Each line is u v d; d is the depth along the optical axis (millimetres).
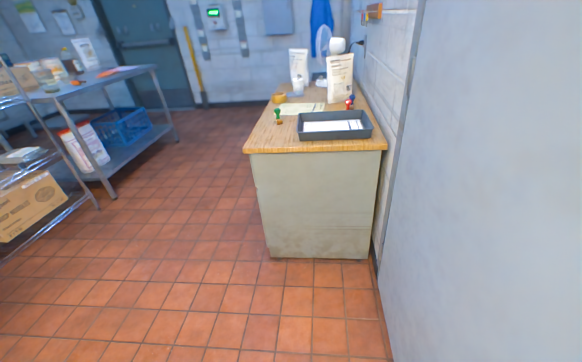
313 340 1133
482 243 441
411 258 802
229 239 1692
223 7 3435
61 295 1426
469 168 476
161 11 3630
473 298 470
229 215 1899
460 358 519
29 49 3988
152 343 1173
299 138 1108
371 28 1402
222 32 3624
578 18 270
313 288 1346
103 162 2224
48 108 4362
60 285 1483
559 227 296
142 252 1652
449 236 557
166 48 3900
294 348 1111
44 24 3766
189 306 1313
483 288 440
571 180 281
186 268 1518
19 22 3781
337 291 1321
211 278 1446
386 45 1085
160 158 2804
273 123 1333
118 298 1383
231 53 3768
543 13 313
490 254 420
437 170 610
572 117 279
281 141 1136
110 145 2545
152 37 3831
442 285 593
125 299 1375
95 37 3806
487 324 431
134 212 2018
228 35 3639
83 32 3782
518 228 358
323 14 3338
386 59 1089
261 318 1233
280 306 1276
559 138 294
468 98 476
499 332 401
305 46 3633
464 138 492
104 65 4027
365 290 1314
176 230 1805
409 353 836
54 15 3671
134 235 1794
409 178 809
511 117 368
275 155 1123
